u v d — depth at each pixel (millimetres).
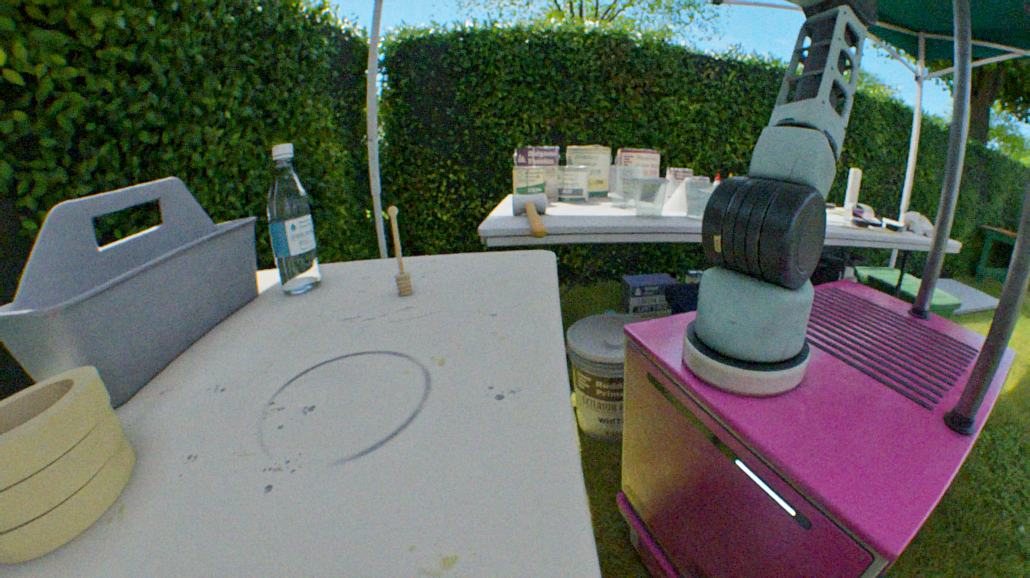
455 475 176
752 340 445
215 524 89
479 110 1870
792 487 347
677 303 1325
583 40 1865
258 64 626
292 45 796
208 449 128
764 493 382
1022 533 653
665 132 2148
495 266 523
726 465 439
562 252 2355
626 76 1941
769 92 2219
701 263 2648
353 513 137
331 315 336
